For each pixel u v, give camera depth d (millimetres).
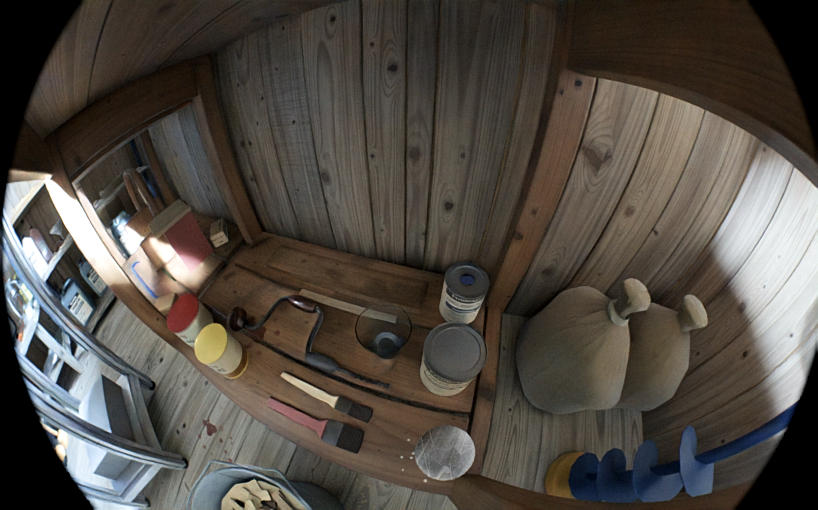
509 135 405
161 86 244
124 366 278
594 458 315
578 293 452
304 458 400
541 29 244
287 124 493
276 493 207
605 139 330
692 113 191
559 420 476
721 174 210
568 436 433
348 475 385
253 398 365
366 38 330
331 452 315
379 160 511
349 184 577
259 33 325
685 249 375
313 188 615
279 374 420
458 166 471
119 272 242
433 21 286
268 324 508
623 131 303
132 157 719
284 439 428
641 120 270
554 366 440
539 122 330
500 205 502
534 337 526
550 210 379
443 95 380
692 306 265
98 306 446
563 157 311
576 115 261
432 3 262
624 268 495
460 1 249
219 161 516
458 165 470
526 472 379
